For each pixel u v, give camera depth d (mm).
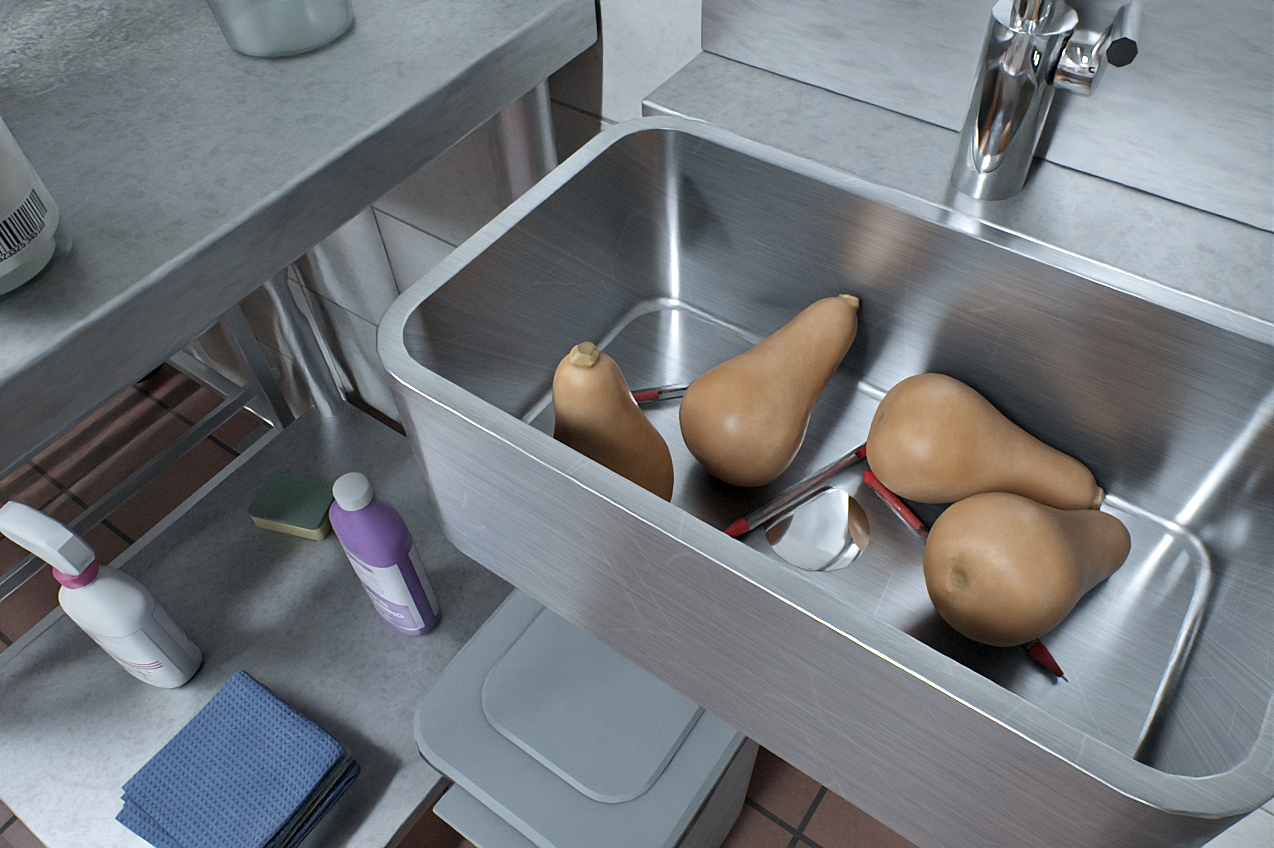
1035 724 292
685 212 546
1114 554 441
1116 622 452
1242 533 441
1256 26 384
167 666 976
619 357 576
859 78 506
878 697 329
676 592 371
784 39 518
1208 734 340
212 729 925
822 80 521
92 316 399
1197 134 424
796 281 530
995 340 474
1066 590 397
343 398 1339
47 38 554
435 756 735
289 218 460
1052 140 466
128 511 1445
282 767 899
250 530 1138
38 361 386
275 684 1009
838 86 517
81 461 1511
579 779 713
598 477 359
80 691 1012
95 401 415
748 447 460
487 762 730
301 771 895
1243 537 440
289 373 1406
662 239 567
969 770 325
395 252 963
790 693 370
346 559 1107
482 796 716
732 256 547
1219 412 426
